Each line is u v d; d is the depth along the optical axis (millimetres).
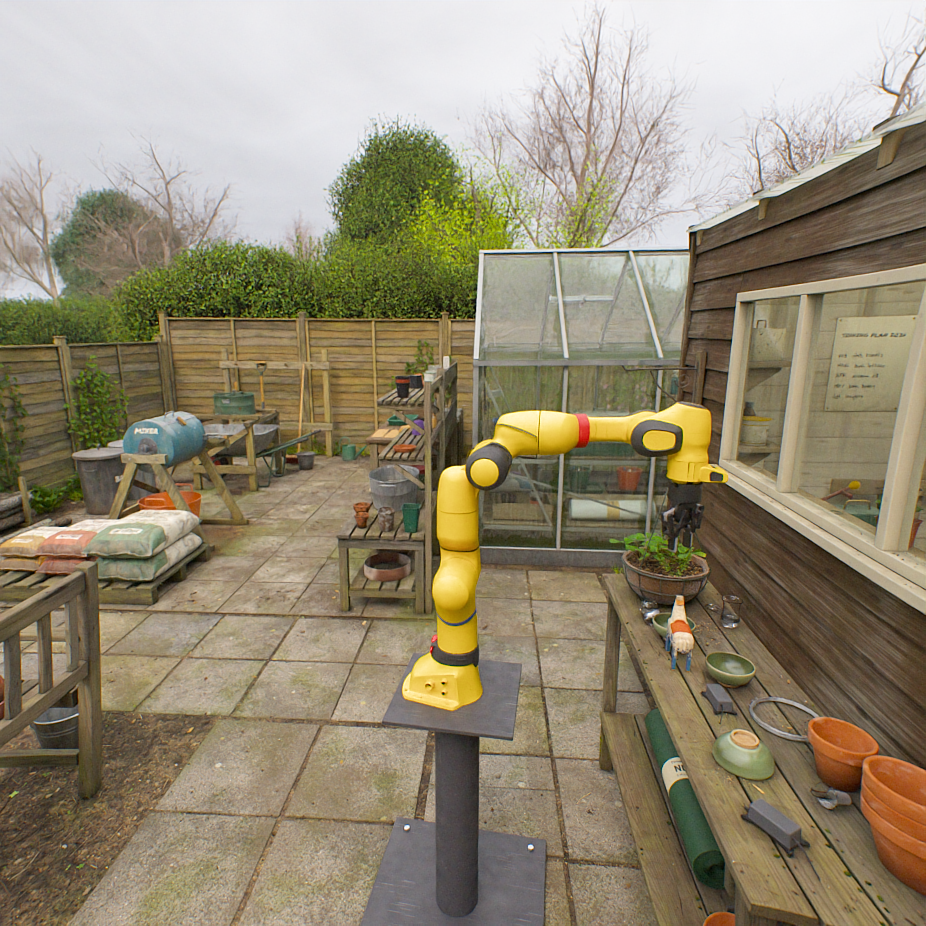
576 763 2426
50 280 46908
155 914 1845
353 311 8375
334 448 8346
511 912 1804
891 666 1322
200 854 2021
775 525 1843
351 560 4503
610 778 2343
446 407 8078
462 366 7968
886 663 1336
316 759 2447
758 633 1944
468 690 1630
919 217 1282
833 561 1534
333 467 7531
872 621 1390
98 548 3806
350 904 1843
